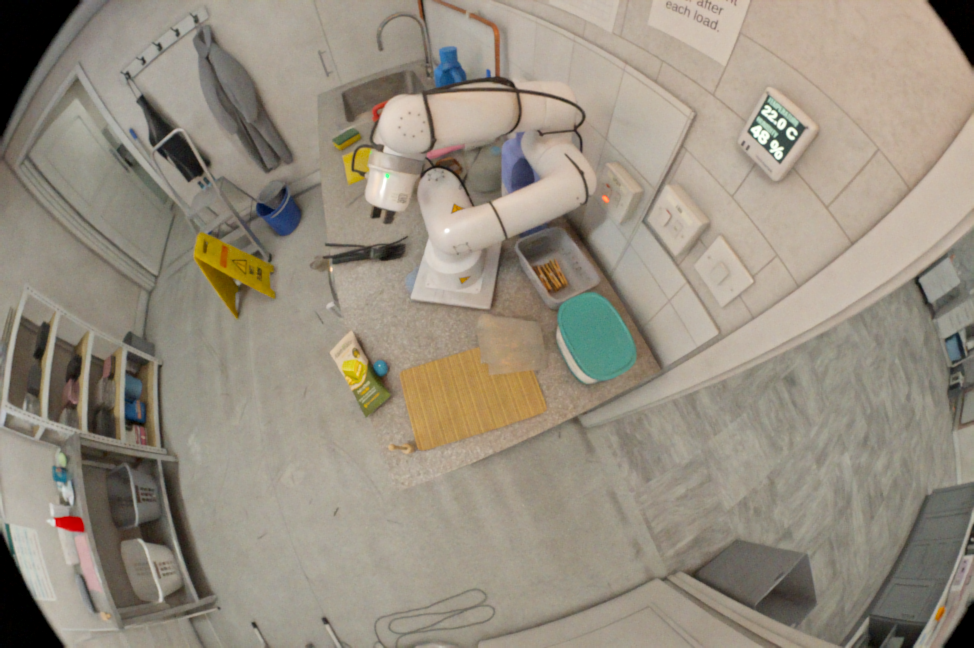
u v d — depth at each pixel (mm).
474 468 1415
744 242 350
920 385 1424
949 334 1369
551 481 1390
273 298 1738
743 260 364
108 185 1111
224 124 1183
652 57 321
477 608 1155
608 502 1346
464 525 1314
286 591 1113
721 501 1309
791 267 290
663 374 664
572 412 623
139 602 557
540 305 709
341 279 739
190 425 1425
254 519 1256
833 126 156
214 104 1035
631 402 875
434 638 1081
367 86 1192
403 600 1158
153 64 575
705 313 474
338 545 1249
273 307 1731
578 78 484
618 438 1459
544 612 1144
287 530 1254
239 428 1444
